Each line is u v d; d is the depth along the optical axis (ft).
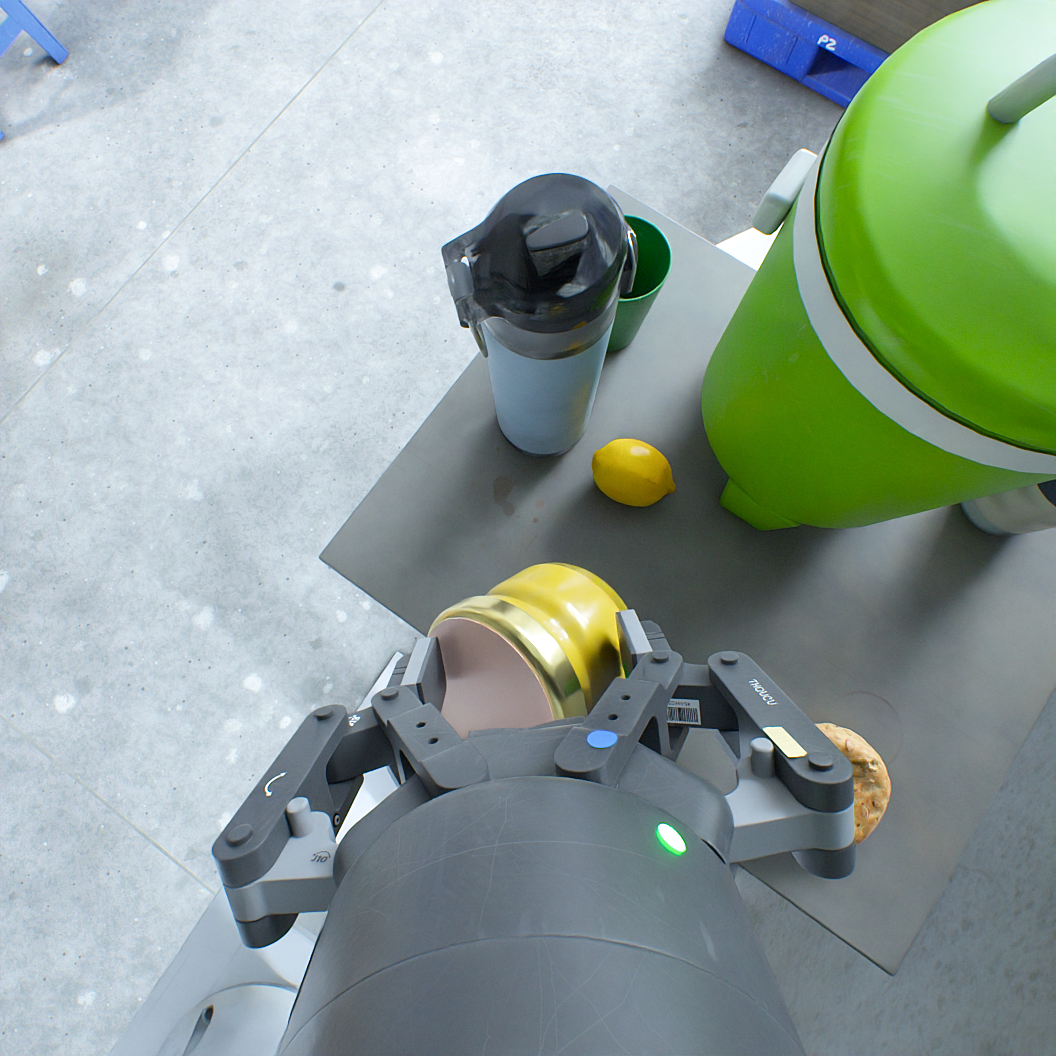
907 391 0.858
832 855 0.420
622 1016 0.211
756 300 1.176
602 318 1.064
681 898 0.274
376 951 0.254
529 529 1.742
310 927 1.993
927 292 0.797
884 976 1.766
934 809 1.594
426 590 1.714
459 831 0.300
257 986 1.561
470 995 0.218
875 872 1.569
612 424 1.795
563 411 1.407
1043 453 0.845
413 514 1.754
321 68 5.131
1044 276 0.775
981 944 1.570
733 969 0.254
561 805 0.309
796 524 1.551
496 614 0.694
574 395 1.336
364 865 0.321
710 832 0.389
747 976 0.257
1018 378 0.777
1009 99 0.792
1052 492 1.429
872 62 4.559
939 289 0.795
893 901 1.557
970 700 1.642
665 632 1.685
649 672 0.576
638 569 1.717
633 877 0.273
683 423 1.792
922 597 1.693
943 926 1.699
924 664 1.660
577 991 0.217
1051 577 1.698
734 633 1.682
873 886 1.564
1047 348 0.773
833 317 0.901
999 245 0.785
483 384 1.822
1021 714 1.634
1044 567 1.703
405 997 0.226
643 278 1.714
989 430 0.830
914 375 0.832
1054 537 1.718
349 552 1.737
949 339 0.790
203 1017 1.538
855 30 4.502
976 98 0.827
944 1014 1.541
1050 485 1.424
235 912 0.435
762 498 1.521
